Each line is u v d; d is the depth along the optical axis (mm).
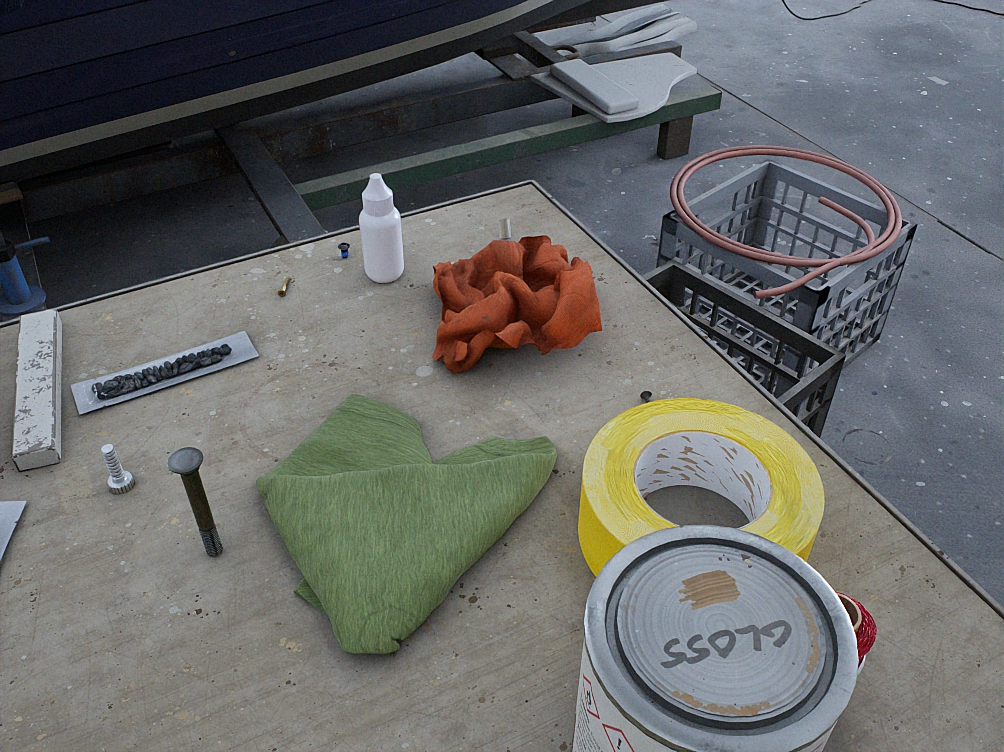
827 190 1817
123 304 735
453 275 726
